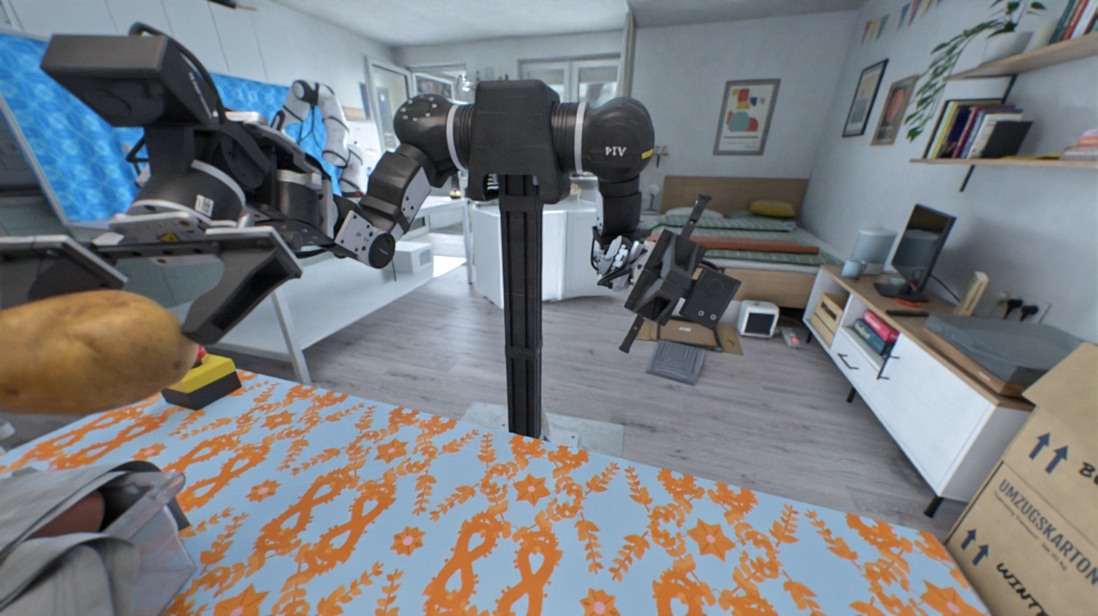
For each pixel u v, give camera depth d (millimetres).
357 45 4249
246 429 521
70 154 1906
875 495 1379
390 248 555
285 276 279
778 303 2584
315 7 3449
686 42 3824
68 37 241
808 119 3763
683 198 4343
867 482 1433
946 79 1774
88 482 292
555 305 3056
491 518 398
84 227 1863
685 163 4249
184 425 528
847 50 3482
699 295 449
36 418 1721
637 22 3709
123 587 250
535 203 593
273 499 418
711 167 4185
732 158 4090
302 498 419
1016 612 968
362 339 2465
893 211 2391
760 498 426
